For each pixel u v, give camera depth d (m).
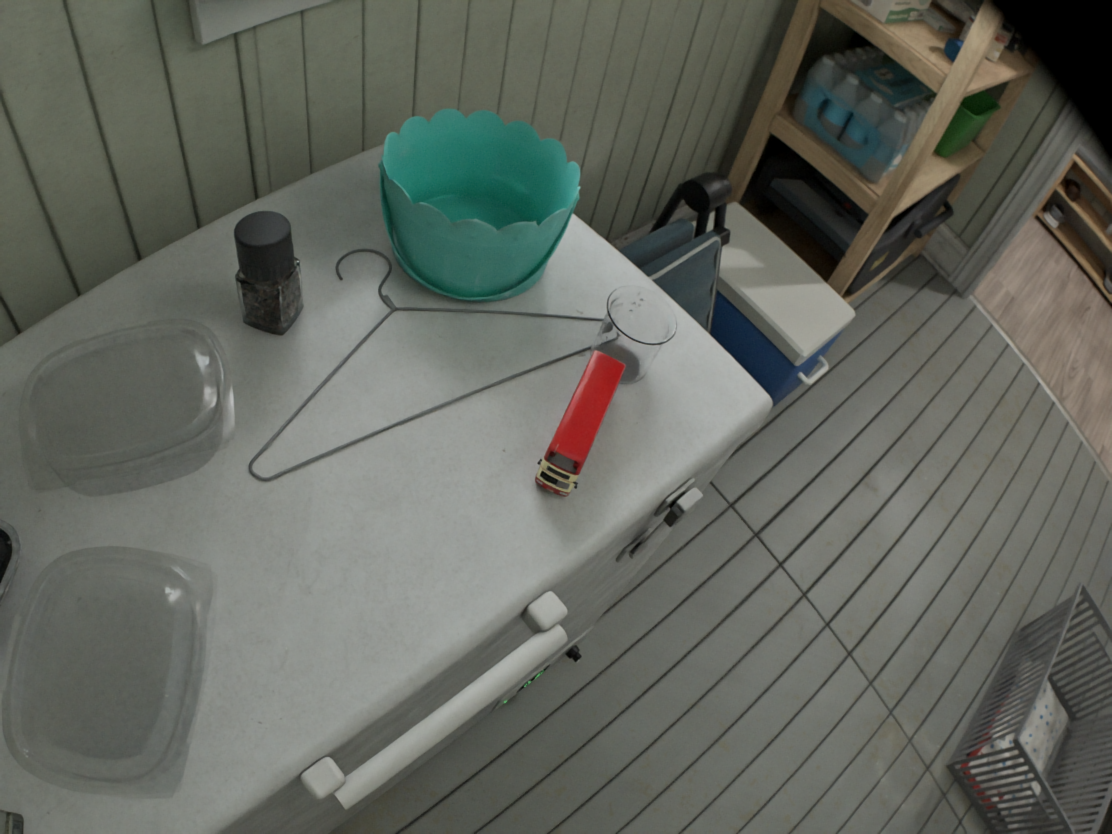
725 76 1.296
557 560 0.674
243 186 0.929
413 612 0.660
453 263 0.713
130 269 0.791
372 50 0.833
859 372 1.766
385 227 0.731
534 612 0.665
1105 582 1.563
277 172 0.942
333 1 0.729
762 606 1.553
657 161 1.474
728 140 1.561
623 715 1.485
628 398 0.729
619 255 0.794
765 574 1.577
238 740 0.627
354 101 0.901
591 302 0.769
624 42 1.054
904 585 1.570
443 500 0.693
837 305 1.470
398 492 0.696
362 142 0.984
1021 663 1.449
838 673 1.501
